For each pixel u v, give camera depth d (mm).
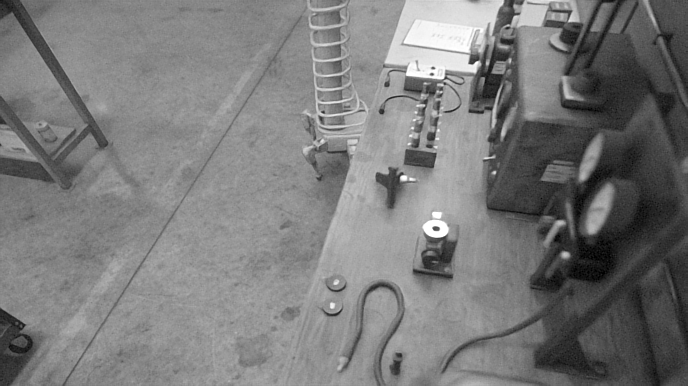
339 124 2166
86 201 2295
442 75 1175
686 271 681
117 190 2346
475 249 868
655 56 903
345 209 934
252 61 3173
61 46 3301
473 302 792
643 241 442
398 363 665
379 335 751
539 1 1557
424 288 811
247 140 2611
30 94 2905
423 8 1534
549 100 756
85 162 2486
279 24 3529
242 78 3032
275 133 2653
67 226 2187
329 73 1925
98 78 3028
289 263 2048
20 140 2141
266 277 1999
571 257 520
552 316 775
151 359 1751
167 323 1852
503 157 831
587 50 856
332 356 727
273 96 2897
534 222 913
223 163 2483
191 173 2431
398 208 937
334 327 760
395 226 905
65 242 2123
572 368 710
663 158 432
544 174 821
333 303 780
